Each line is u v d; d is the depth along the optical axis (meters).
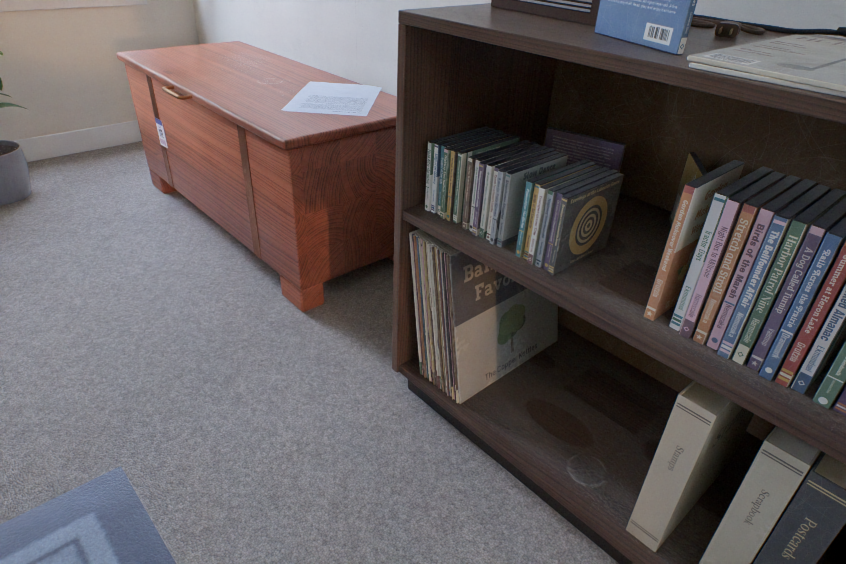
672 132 0.990
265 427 1.139
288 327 1.416
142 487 1.010
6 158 1.853
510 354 1.173
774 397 0.633
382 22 1.561
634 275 0.843
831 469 0.643
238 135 1.392
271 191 1.362
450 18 0.784
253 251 1.576
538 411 1.097
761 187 0.652
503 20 0.788
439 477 1.054
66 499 0.977
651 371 1.191
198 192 1.751
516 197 0.865
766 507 0.700
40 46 2.117
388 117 1.371
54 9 2.097
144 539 0.921
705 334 0.699
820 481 0.632
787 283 0.611
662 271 0.711
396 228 1.025
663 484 0.802
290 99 1.467
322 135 1.258
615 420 1.085
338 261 1.471
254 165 1.384
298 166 1.264
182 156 1.750
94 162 2.263
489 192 0.878
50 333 1.359
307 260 1.399
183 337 1.366
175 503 0.986
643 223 0.993
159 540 0.921
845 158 0.816
